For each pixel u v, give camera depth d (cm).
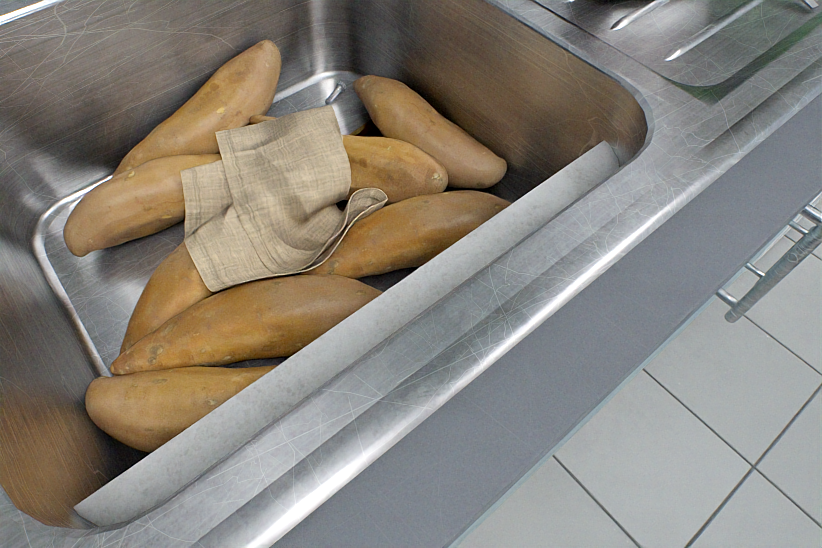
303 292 35.3
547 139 40.4
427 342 23.2
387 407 21.5
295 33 52.2
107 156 47.7
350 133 50.9
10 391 25.8
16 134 41.9
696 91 32.3
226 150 43.2
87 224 41.1
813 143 30.2
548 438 21.2
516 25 37.2
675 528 101.0
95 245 42.2
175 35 45.1
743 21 37.4
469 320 23.8
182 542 19.0
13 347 29.2
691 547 99.2
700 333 123.4
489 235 31.7
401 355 22.9
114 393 31.1
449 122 46.6
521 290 24.6
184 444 25.0
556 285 24.6
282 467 20.4
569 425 21.5
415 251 40.2
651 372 118.2
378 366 22.6
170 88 47.6
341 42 54.5
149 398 30.8
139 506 23.6
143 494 23.8
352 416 21.4
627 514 102.4
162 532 19.1
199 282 37.5
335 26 53.2
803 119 31.3
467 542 99.9
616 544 99.6
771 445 109.5
